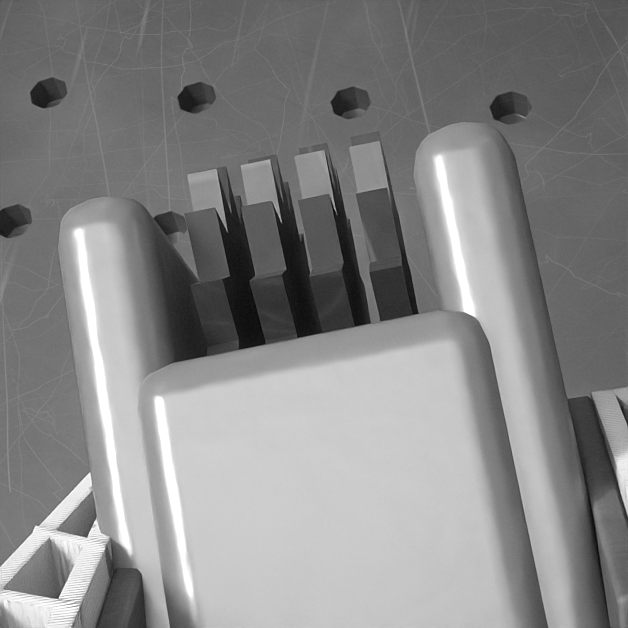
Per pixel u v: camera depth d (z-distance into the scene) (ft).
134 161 1.882
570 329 1.700
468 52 1.886
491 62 1.874
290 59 1.919
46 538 0.391
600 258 1.734
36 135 1.921
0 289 1.827
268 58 1.924
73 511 0.406
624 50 1.855
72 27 1.990
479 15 1.908
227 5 1.971
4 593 0.362
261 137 1.872
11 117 1.939
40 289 1.819
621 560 0.353
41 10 2.010
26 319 1.803
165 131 1.896
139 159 1.883
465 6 1.918
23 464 1.719
